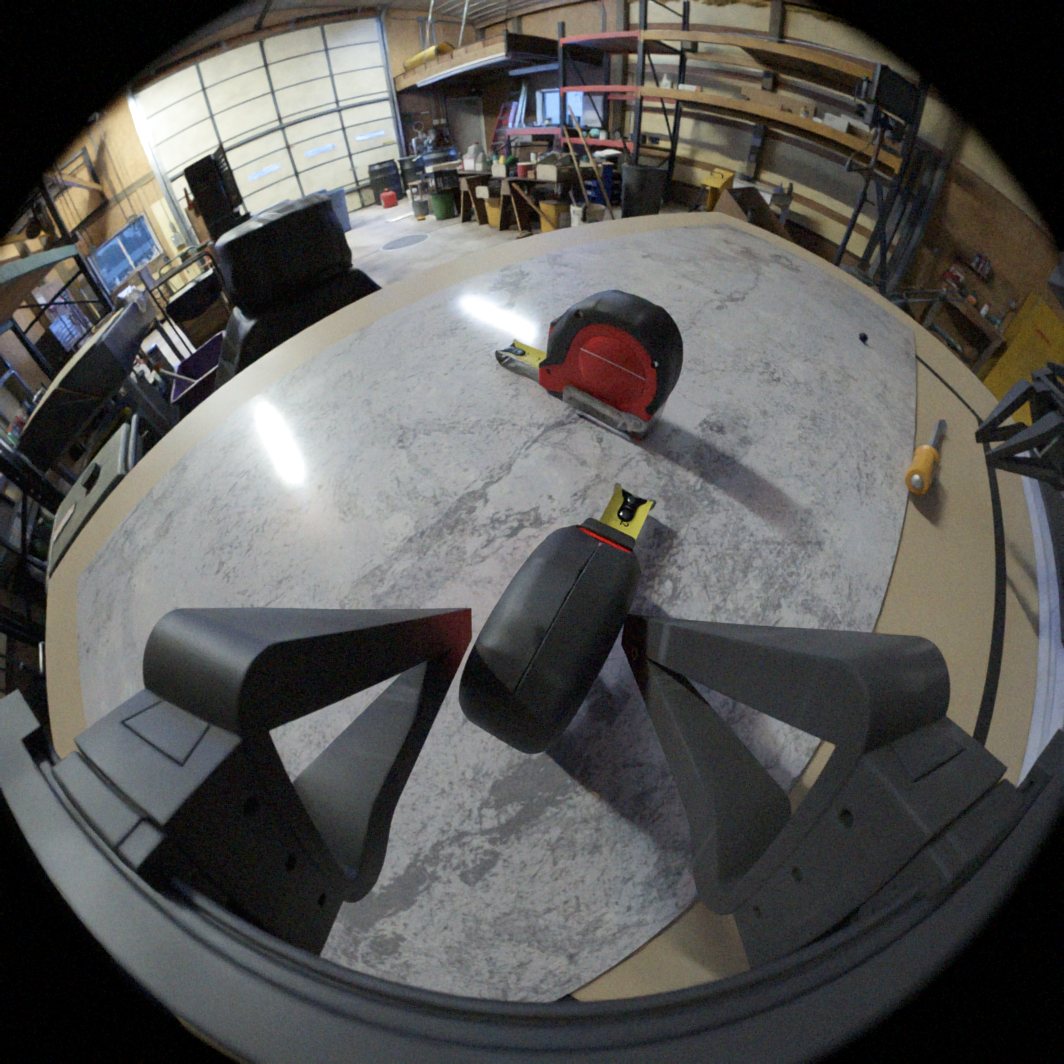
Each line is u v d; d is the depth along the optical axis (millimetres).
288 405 229
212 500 190
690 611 147
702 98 1669
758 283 326
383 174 4001
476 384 222
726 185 1352
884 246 1697
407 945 79
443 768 121
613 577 82
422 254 2569
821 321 290
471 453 193
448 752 124
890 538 158
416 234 2995
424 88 3174
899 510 167
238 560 167
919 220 1306
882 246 1716
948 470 188
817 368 238
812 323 284
